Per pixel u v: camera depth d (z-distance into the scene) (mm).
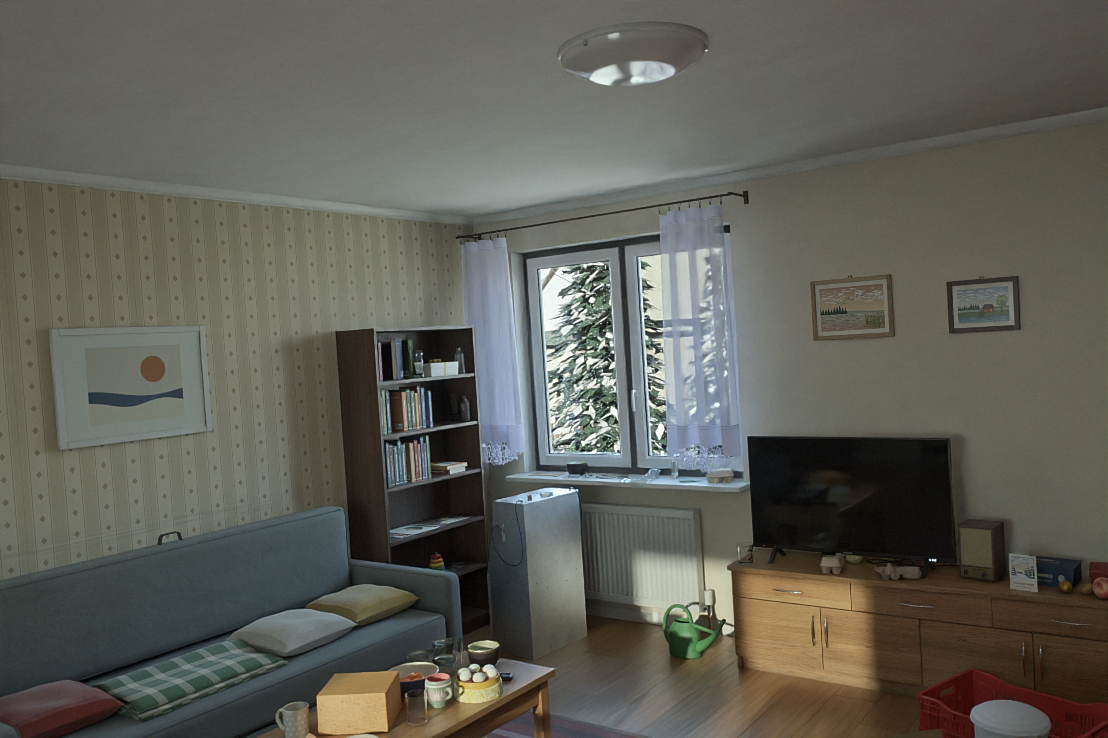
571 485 5585
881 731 3719
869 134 4058
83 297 3874
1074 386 3973
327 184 4432
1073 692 3635
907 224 4340
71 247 3841
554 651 4932
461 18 2320
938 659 3931
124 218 4032
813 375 4653
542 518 4899
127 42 2341
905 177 4332
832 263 4561
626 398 5438
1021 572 3776
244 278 4518
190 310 4275
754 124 3719
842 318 4542
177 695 3310
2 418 3601
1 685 3317
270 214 4656
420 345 5466
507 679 3288
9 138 3208
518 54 2635
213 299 4375
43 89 2683
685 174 4776
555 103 3199
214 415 4358
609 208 5305
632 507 5221
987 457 4195
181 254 4248
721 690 4250
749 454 4579
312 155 3778
